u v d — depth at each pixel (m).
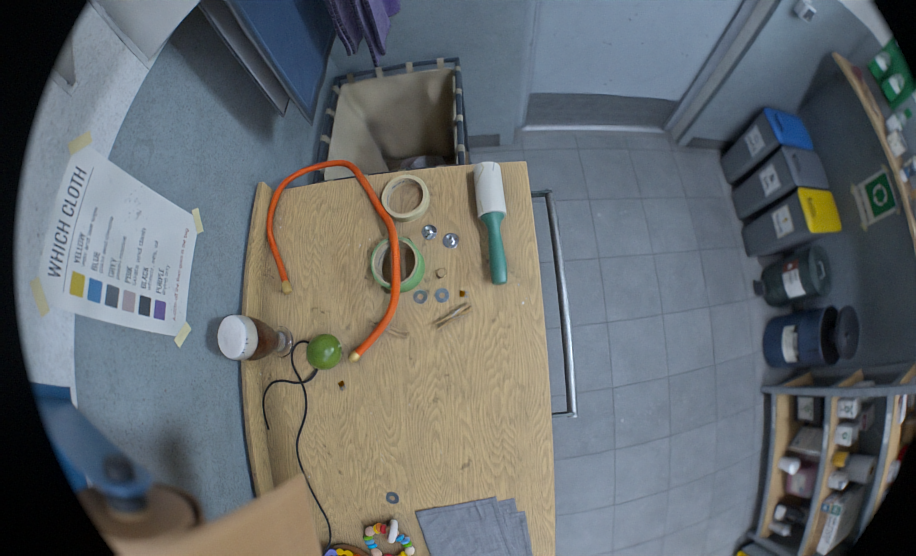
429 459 0.515
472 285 0.594
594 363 1.377
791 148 1.051
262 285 0.606
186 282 0.406
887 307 0.639
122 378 0.236
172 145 0.361
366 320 0.583
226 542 0.115
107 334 0.224
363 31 0.540
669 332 1.395
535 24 1.030
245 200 0.589
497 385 0.547
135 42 0.213
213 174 0.480
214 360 0.454
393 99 1.138
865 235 0.797
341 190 0.654
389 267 0.607
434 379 0.553
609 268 1.486
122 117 0.238
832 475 0.624
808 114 1.066
